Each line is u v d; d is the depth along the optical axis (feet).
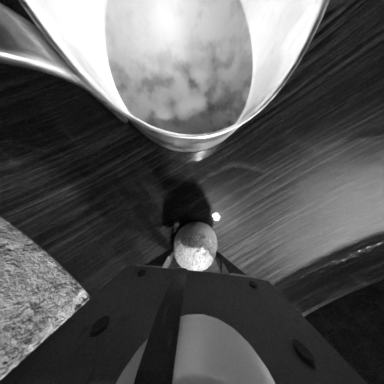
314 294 0.737
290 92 0.589
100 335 0.184
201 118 0.541
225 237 0.646
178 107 0.526
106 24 0.472
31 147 0.510
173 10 0.492
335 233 0.706
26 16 0.476
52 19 0.313
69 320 0.206
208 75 0.525
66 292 0.565
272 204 0.651
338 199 0.683
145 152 0.550
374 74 0.618
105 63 0.469
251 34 0.517
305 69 0.584
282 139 0.612
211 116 0.545
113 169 0.545
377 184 0.690
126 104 0.501
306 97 0.599
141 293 0.249
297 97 0.595
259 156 0.611
